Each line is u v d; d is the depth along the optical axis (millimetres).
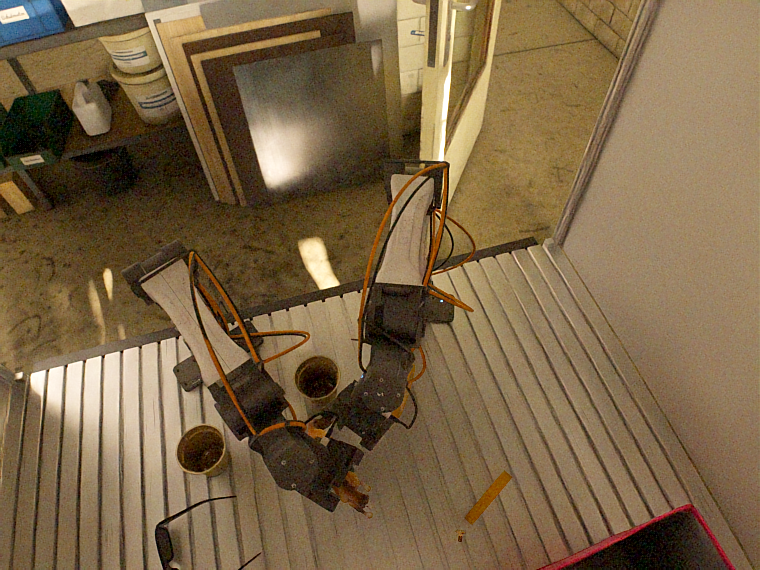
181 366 1060
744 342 730
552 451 938
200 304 652
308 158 2206
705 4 644
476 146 2496
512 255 1217
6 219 2346
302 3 1804
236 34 1791
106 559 855
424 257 958
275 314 1139
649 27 754
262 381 626
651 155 831
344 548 857
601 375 1022
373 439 706
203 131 2037
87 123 2143
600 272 1077
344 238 2183
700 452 886
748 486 783
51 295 2071
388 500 900
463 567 832
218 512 898
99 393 1042
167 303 645
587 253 1110
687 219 787
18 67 2305
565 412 980
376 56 1958
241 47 1814
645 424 958
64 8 1805
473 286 1164
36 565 850
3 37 1714
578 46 3005
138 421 1003
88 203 2380
